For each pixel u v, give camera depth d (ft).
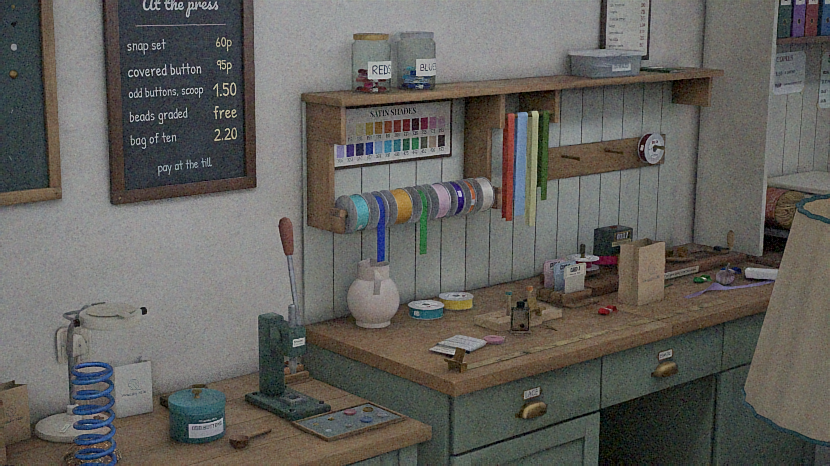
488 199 11.973
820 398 4.824
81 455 8.607
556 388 10.848
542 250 13.362
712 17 14.417
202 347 10.894
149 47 10.099
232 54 10.594
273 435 9.746
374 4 11.497
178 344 10.736
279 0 10.843
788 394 4.942
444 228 12.420
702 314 11.966
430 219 11.683
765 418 5.049
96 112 9.930
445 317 11.788
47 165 9.693
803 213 5.044
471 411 10.231
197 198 10.631
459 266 12.630
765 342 5.168
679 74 13.474
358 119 11.507
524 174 12.329
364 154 11.614
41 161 9.669
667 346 11.746
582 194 13.625
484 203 11.960
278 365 10.428
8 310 9.723
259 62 10.812
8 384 9.652
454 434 10.155
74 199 9.926
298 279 11.433
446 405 10.129
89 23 9.778
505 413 10.490
